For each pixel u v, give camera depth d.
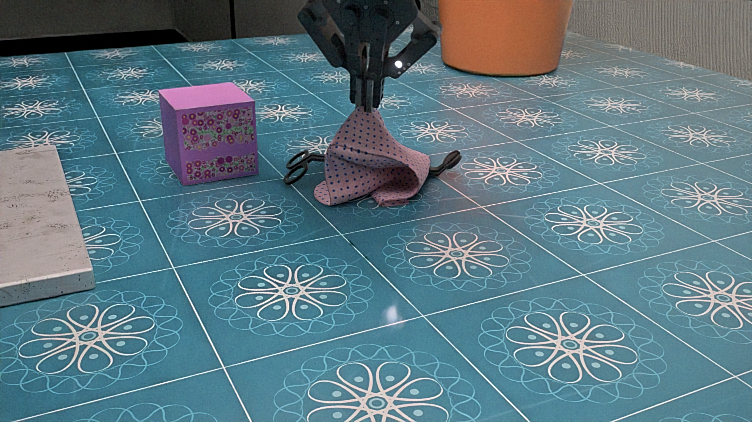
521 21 1.090
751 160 0.819
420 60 1.232
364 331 0.502
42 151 0.758
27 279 0.523
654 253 0.613
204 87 0.770
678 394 0.446
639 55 1.292
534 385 0.452
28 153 0.752
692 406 0.436
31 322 0.506
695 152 0.840
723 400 0.442
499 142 0.861
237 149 0.739
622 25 1.509
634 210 0.691
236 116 0.726
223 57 1.230
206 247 0.610
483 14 1.094
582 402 0.438
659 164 0.803
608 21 1.543
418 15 0.629
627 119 0.950
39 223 0.605
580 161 0.808
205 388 0.444
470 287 0.558
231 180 0.743
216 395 0.439
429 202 0.701
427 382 0.453
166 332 0.498
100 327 0.502
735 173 0.782
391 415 0.425
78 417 0.419
